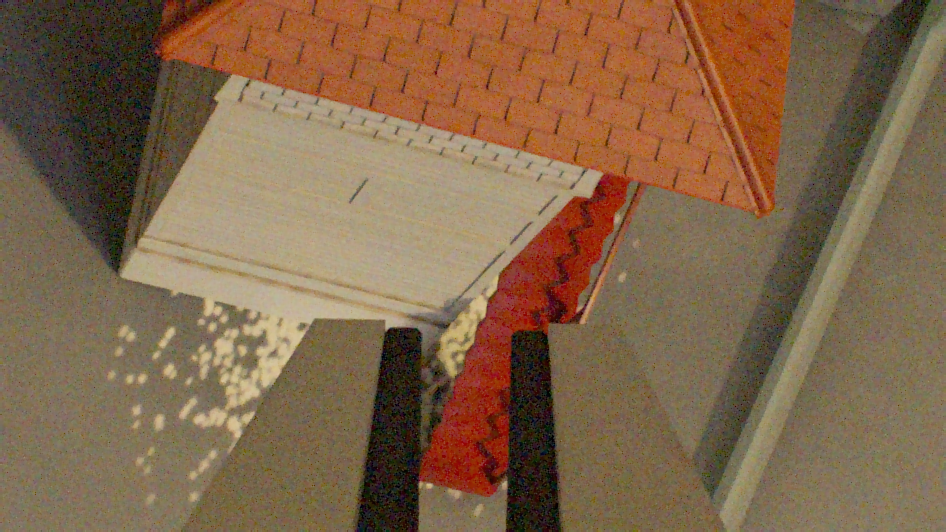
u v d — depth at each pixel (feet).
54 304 1.329
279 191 1.215
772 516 1.412
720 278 1.450
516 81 1.023
